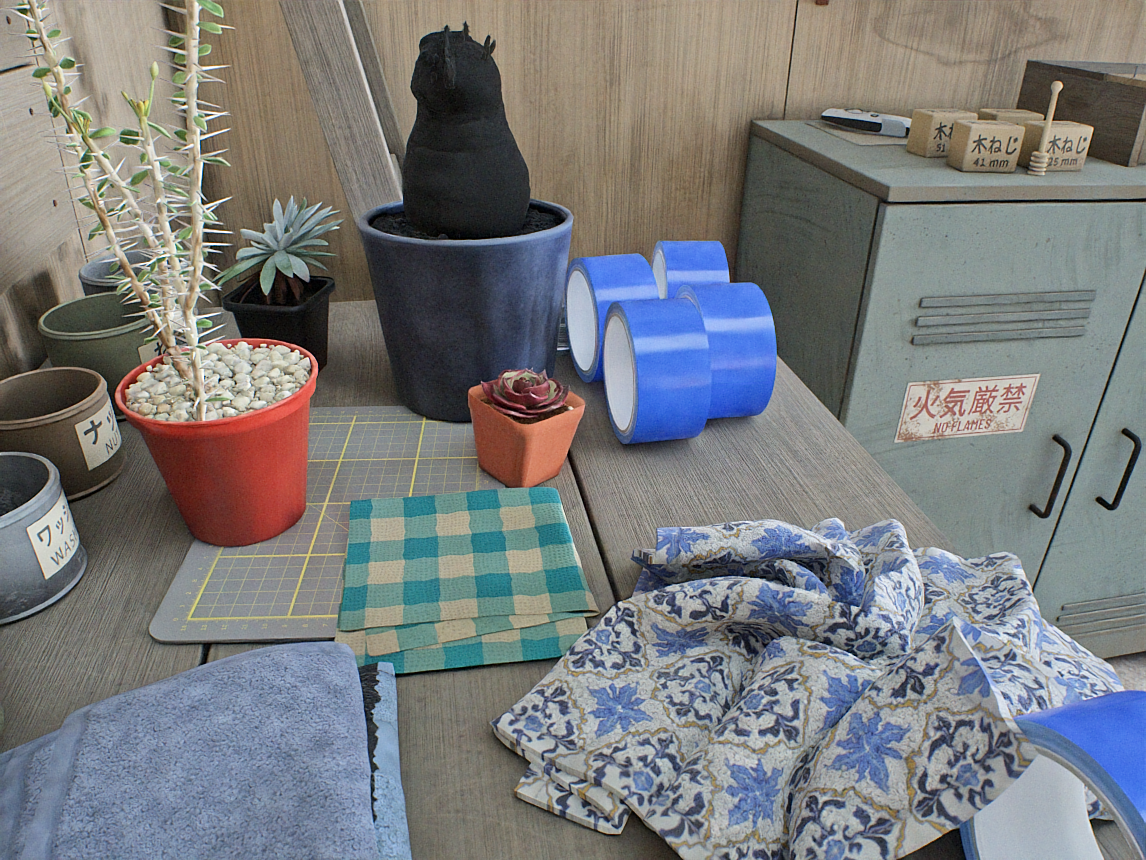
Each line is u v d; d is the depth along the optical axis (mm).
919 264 986
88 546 464
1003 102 1375
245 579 437
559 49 1215
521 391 501
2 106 598
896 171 996
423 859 305
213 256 1271
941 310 1023
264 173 1225
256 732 314
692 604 367
